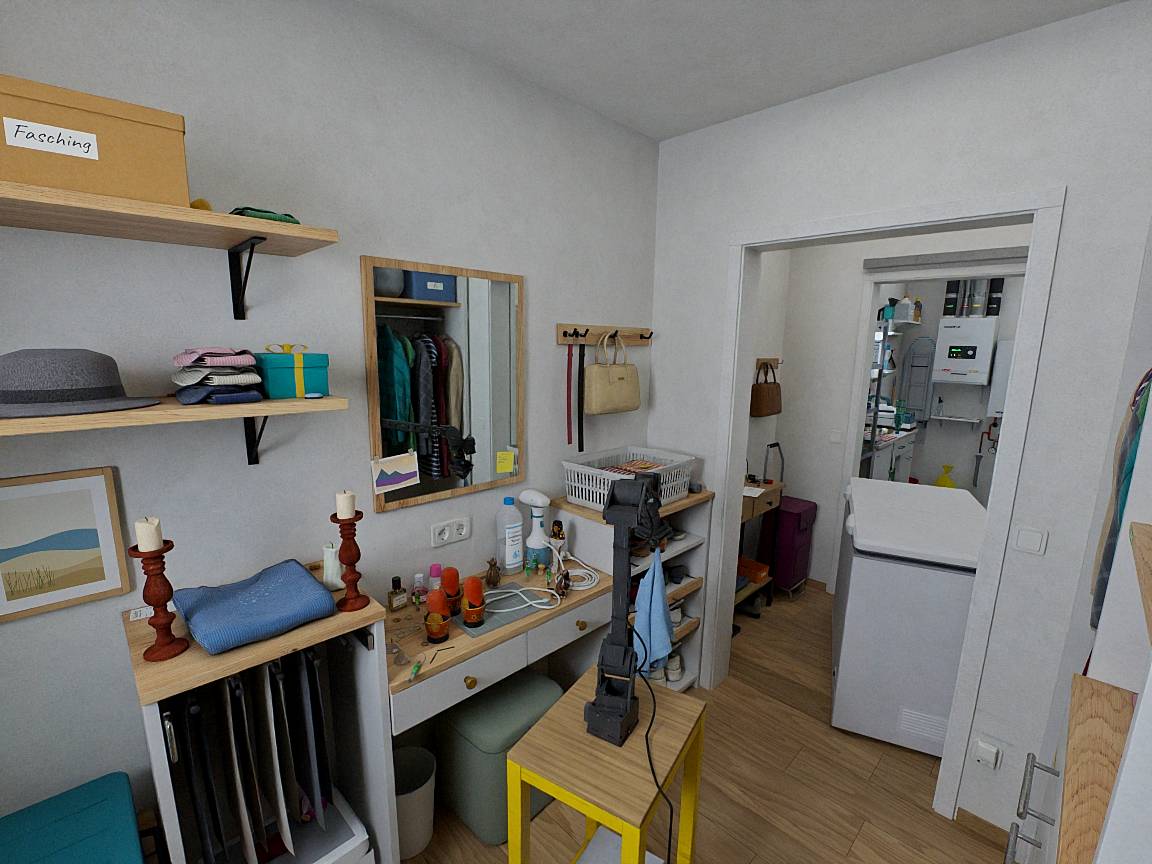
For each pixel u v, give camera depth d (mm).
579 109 1938
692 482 2263
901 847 1654
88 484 1103
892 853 1634
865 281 3045
